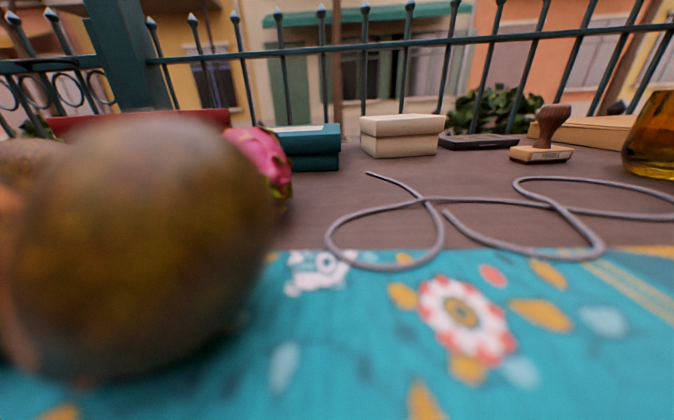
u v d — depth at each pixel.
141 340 0.052
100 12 0.483
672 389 0.067
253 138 0.158
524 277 0.111
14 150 0.172
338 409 0.067
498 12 0.499
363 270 0.122
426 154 0.373
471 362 0.076
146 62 0.545
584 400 0.065
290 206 0.212
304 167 0.318
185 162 0.052
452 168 0.298
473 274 0.114
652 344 0.079
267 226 0.069
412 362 0.077
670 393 0.066
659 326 0.084
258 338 0.089
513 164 0.300
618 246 0.132
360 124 0.439
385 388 0.071
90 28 0.516
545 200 0.180
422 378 0.073
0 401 0.073
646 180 0.223
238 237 0.058
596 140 0.356
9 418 0.069
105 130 0.051
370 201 0.212
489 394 0.068
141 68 0.531
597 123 0.370
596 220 0.160
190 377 0.077
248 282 0.066
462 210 0.185
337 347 0.084
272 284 0.115
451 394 0.068
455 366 0.076
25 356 0.052
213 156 0.057
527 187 0.223
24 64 0.522
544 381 0.070
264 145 0.165
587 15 0.499
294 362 0.079
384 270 0.118
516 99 0.577
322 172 0.314
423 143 0.365
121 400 0.072
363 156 0.395
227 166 0.059
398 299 0.102
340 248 0.145
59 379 0.057
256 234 0.064
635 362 0.074
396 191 0.232
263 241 0.068
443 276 0.114
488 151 0.378
